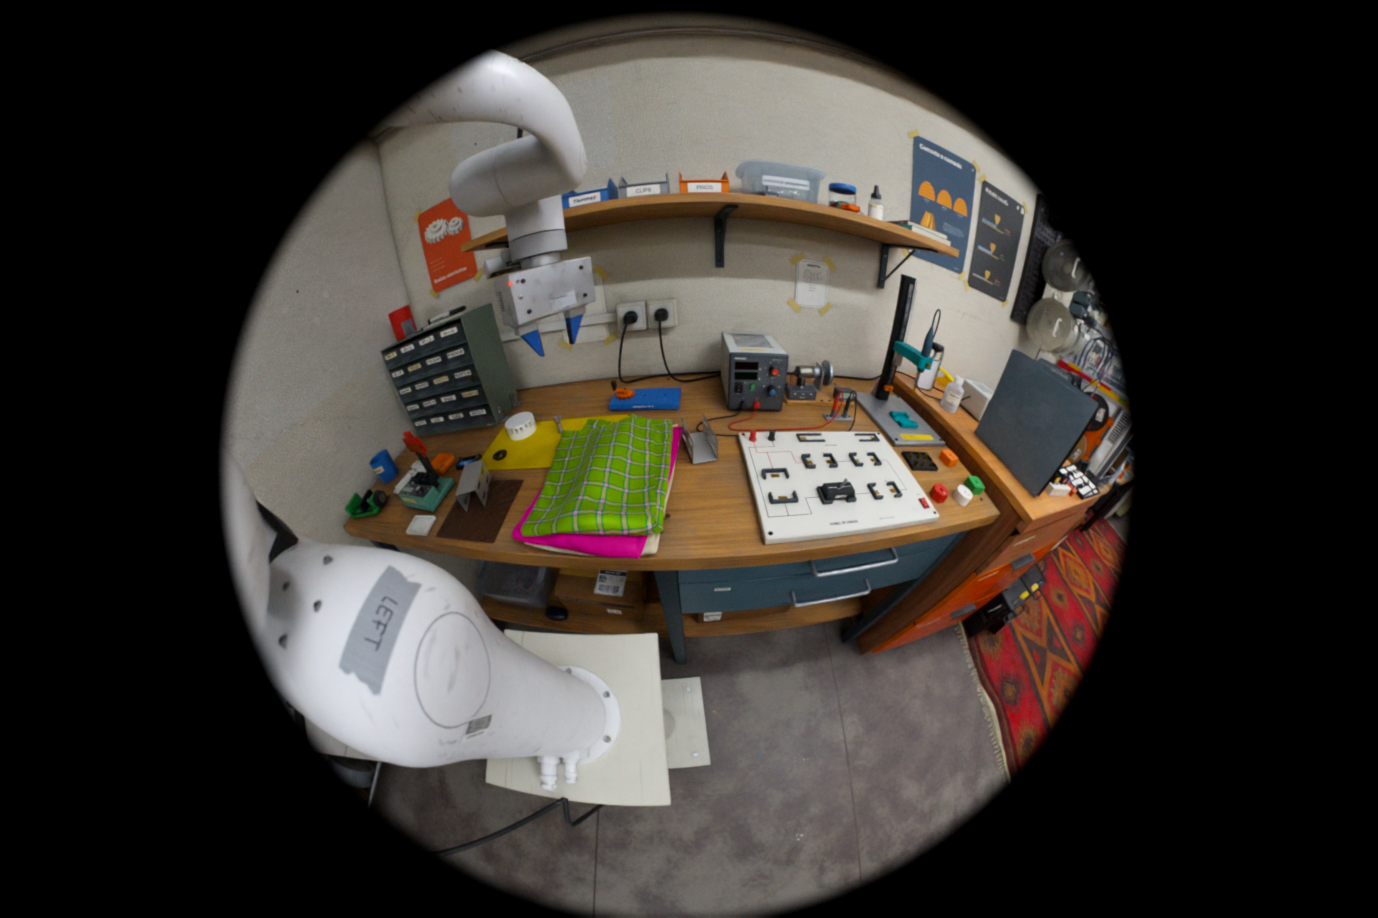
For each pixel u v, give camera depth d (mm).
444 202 463
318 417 383
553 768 177
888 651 918
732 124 400
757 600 592
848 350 829
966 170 314
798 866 328
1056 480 314
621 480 489
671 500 499
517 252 256
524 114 86
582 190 528
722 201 397
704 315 789
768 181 402
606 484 468
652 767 203
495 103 68
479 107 65
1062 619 619
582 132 406
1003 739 396
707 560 417
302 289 252
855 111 308
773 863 356
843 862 298
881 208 394
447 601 84
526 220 230
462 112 62
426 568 88
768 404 688
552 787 160
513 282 261
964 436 521
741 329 813
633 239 637
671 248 657
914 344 777
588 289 342
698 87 324
